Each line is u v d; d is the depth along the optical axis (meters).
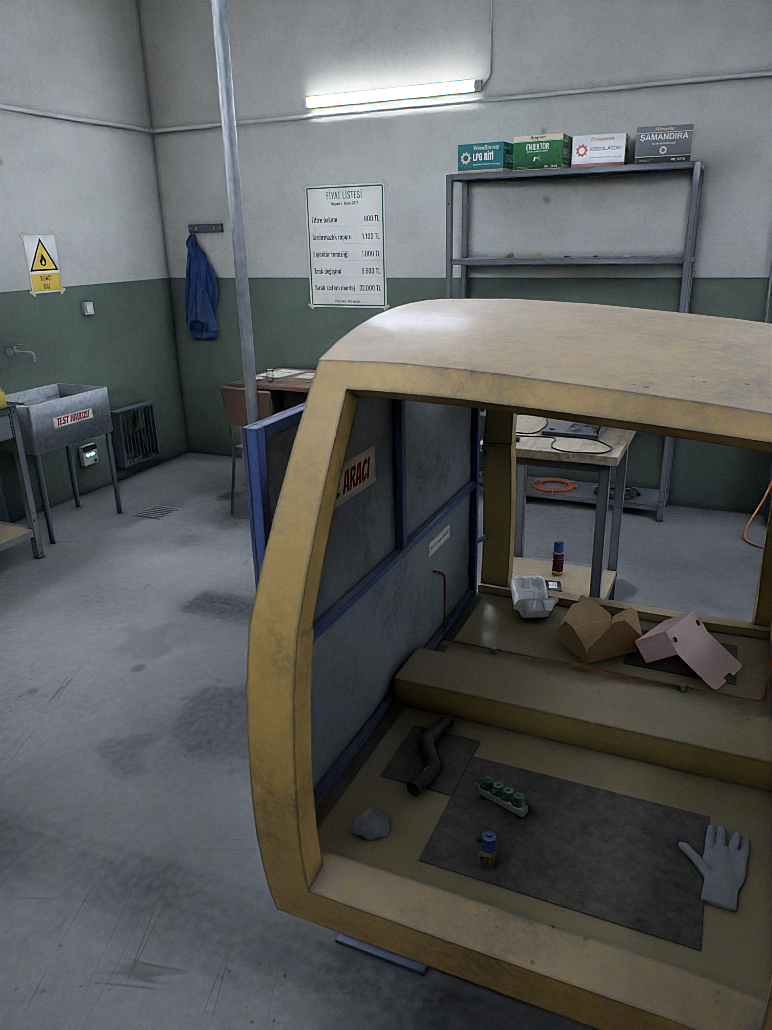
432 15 4.550
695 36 4.059
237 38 5.082
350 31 4.772
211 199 5.547
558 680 2.258
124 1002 1.779
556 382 1.297
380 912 1.591
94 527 4.750
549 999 1.490
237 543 4.448
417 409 2.267
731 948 1.507
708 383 1.284
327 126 5.025
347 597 1.943
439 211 4.905
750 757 1.913
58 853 2.218
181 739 2.712
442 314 1.744
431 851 1.757
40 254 4.809
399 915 1.581
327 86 4.941
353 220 5.157
